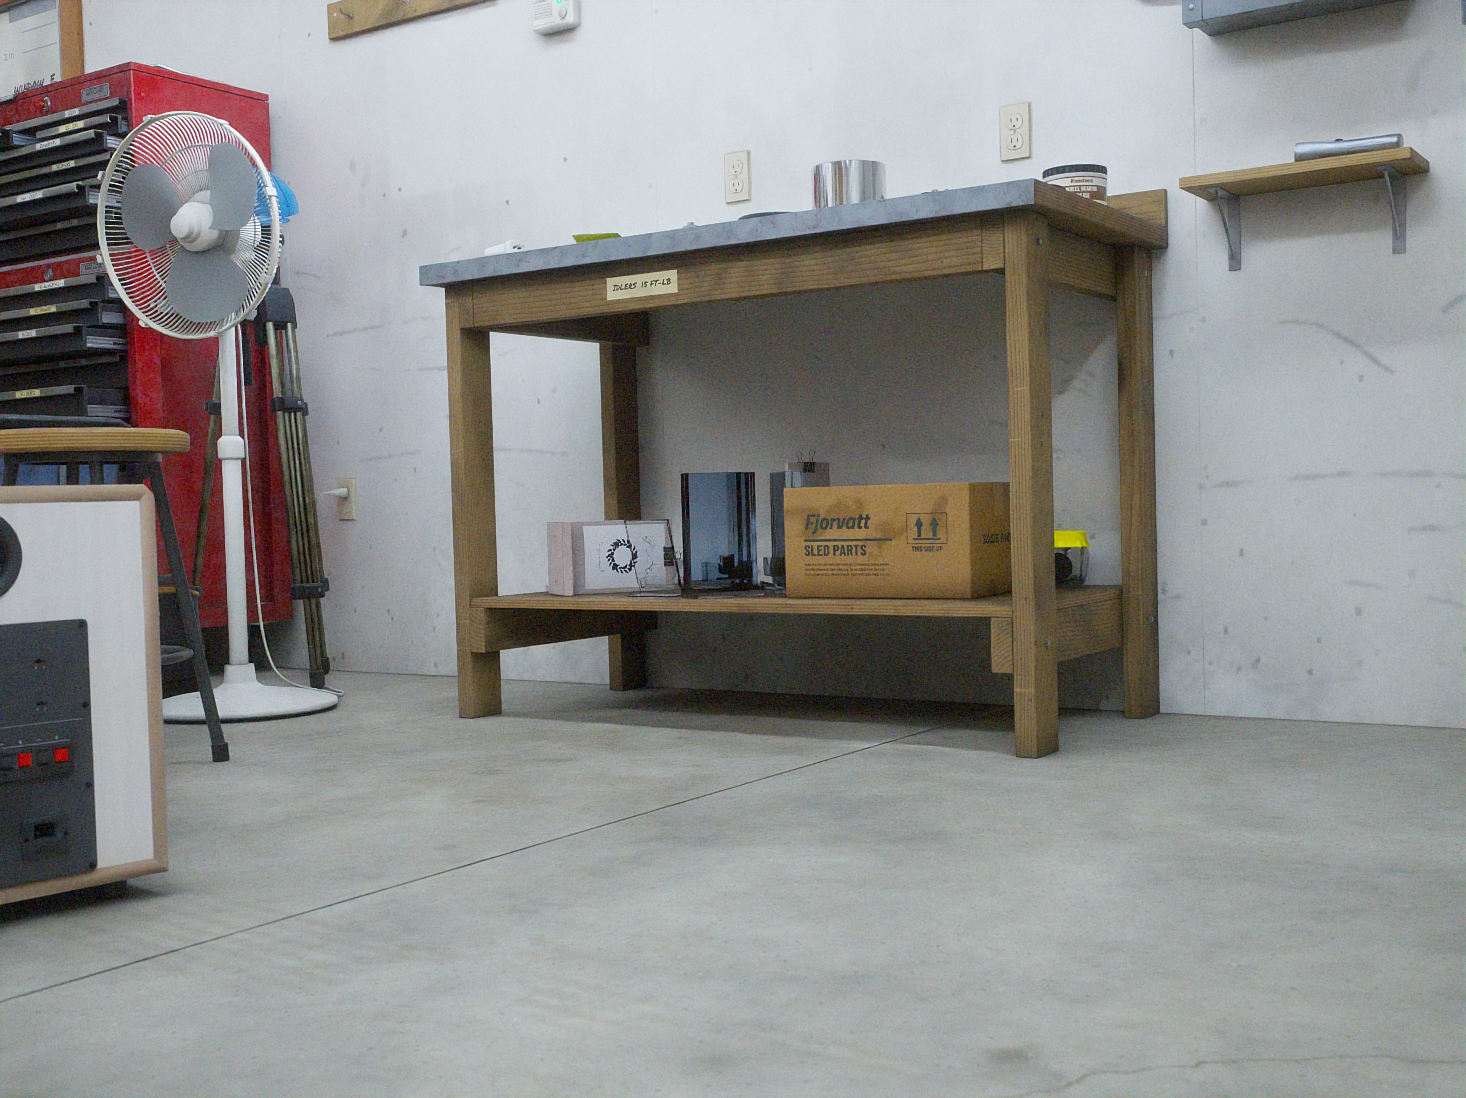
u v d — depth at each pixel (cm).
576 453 378.0
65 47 476.8
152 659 177.8
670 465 363.1
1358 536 281.4
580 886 177.5
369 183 411.9
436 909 169.0
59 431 246.7
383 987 141.9
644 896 172.2
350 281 417.3
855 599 283.6
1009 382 253.6
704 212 354.9
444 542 402.9
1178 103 295.6
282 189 387.9
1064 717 299.7
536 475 385.2
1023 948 148.6
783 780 240.8
